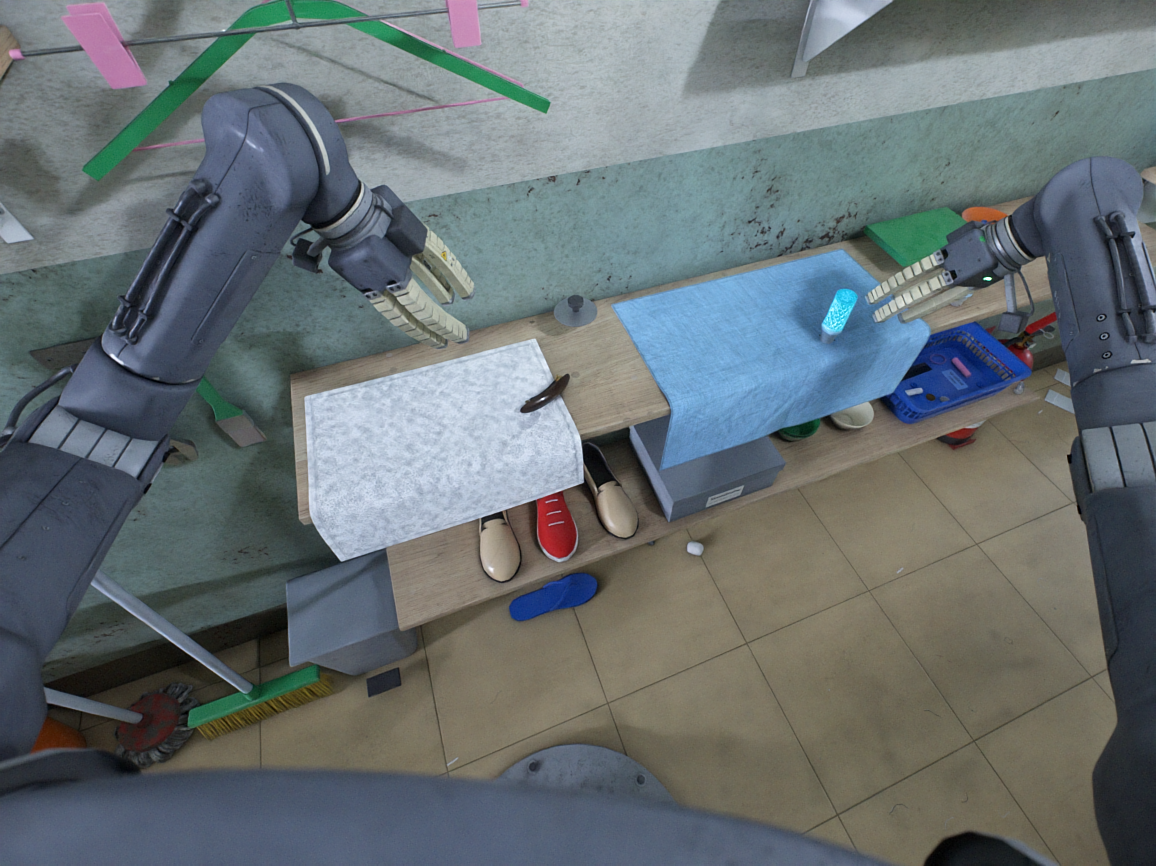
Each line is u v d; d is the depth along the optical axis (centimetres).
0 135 52.0
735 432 94.0
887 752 129.7
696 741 130.3
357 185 48.1
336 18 44.3
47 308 64.9
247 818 9.7
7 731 24.3
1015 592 154.4
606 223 85.1
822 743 130.6
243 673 137.4
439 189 71.4
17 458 40.2
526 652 141.9
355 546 75.7
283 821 9.7
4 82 49.5
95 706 112.2
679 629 146.2
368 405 80.4
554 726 131.6
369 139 63.9
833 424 139.1
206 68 43.7
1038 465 181.2
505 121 68.0
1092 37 93.1
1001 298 99.1
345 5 44.3
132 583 107.9
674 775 126.0
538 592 150.3
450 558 115.0
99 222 60.3
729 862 9.4
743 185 89.4
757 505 169.8
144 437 50.4
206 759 126.1
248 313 74.6
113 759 19.6
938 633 147.0
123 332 46.2
